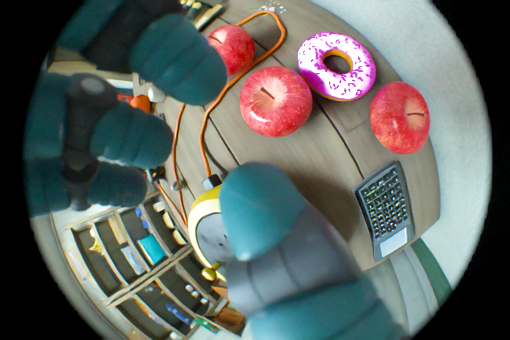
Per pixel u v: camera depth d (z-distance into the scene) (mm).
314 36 113
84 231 562
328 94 129
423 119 57
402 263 426
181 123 265
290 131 133
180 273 1251
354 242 162
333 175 167
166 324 481
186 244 1730
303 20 134
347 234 166
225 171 235
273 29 157
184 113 257
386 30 58
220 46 126
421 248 287
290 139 183
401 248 117
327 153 166
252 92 122
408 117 72
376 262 142
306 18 130
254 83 118
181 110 252
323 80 123
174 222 1722
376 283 501
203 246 193
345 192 162
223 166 235
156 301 819
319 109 161
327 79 121
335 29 119
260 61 178
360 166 150
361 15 71
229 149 228
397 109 71
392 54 82
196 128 248
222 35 127
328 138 162
